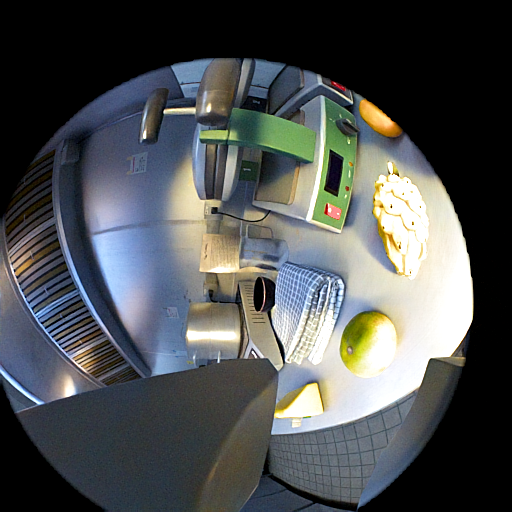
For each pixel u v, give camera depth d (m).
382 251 0.113
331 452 0.655
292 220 0.352
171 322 1.042
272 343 0.416
